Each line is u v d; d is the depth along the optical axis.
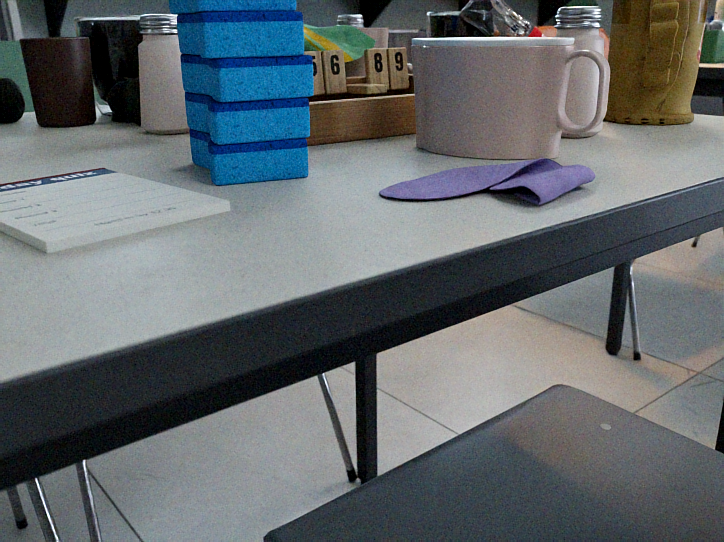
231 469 1.420
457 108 0.537
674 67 0.675
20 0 2.468
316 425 1.569
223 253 0.329
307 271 0.303
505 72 0.511
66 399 0.226
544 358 1.861
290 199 0.427
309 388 1.728
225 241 0.347
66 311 0.265
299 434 1.536
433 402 1.656
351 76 0.942
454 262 0.324
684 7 0.654
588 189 0.440
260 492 1.349
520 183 0.403
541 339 1.971
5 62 1.251
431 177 0.464
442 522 0.589
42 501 0.820
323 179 0.480
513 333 2.012
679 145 0.584
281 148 0.472
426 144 0.578
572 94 0.610
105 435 0.288
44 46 0.712
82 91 0.744
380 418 1.593
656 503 0.614
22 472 0.270
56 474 1.412
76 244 0.342
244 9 0.445
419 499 0.616
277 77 0.455
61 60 0.720
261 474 1.402
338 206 0.409
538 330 2.028
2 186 0.446
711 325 2.042
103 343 0.238
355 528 0.582
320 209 0.403
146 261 0.320
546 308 2.181
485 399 1.666
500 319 2.107
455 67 0.526
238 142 0.459
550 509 0.605
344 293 0.288
